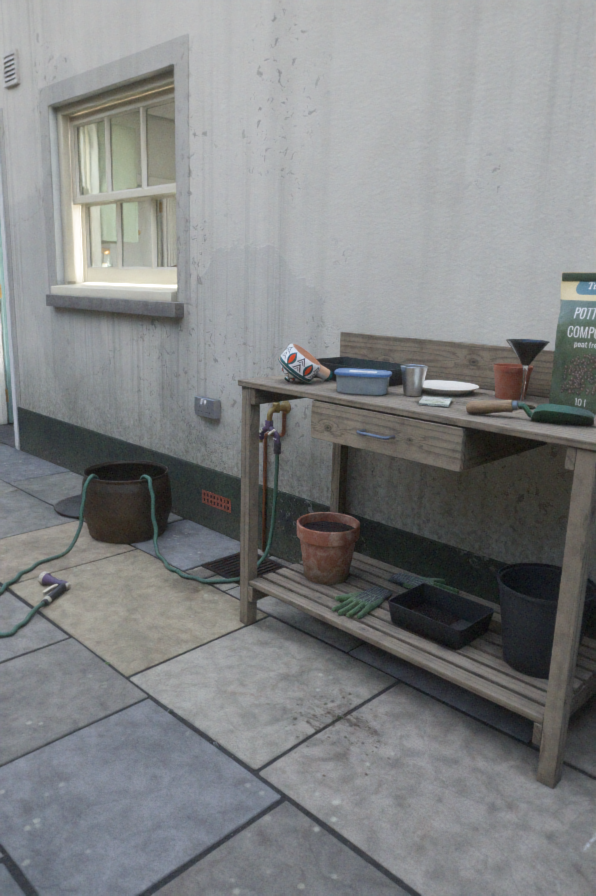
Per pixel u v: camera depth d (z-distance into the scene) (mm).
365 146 2413
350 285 2548
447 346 2269
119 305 3568
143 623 2424
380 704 1993
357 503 2677
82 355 4009
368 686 2084
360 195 2458
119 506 3066
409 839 1509
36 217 4160
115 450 3893
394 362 2428
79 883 1377
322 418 2020
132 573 2833
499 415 1753
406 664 2207
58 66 3744
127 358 3677
